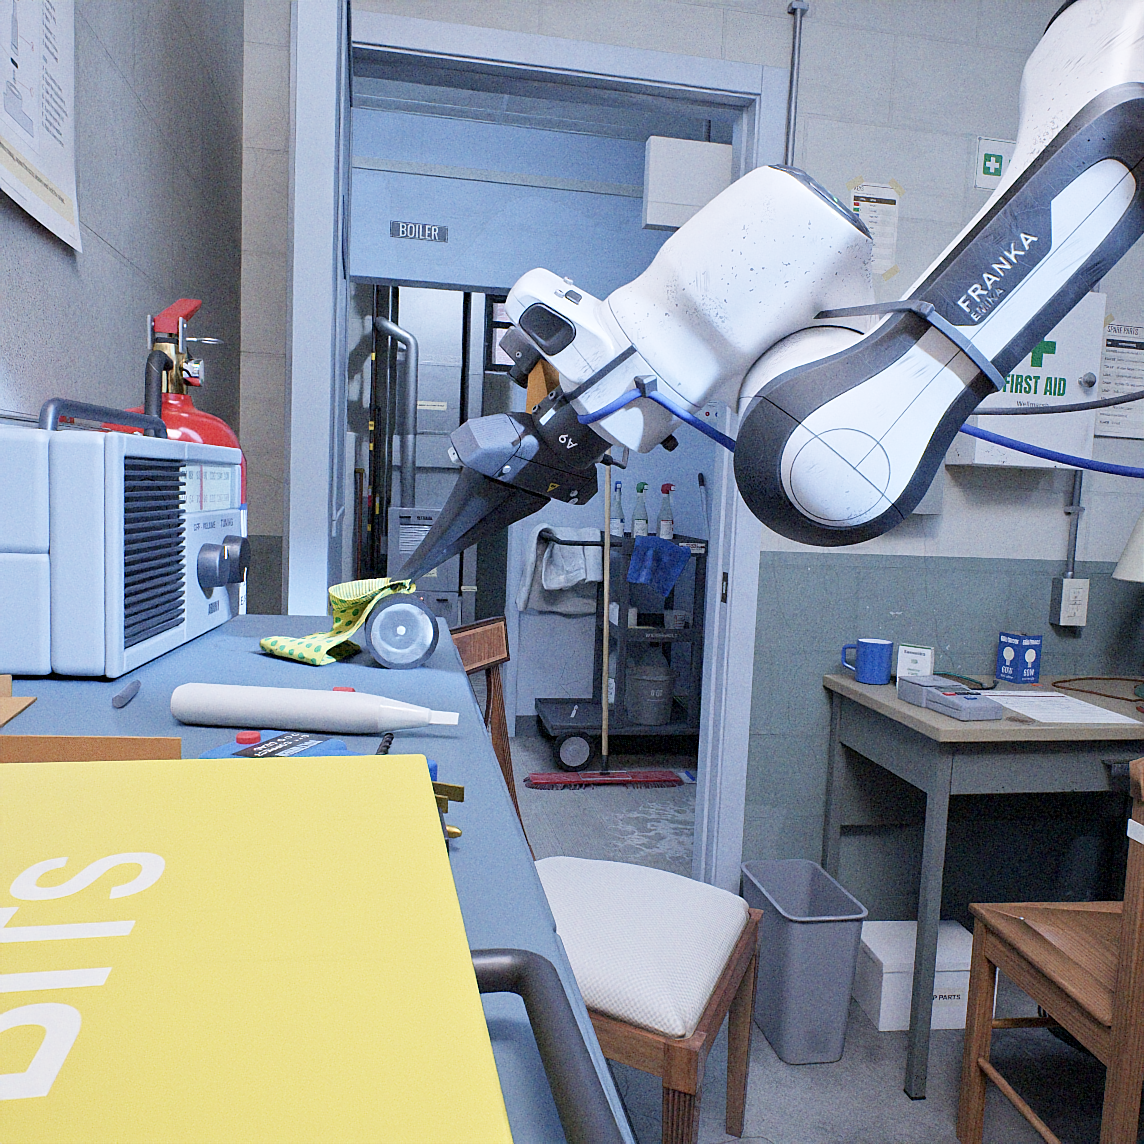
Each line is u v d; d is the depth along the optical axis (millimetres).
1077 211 425
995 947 1663
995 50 2179
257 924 168
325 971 153
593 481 644
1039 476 2307
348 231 1805
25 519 547
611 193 4251
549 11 1982
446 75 2005
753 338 529
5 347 780
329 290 1080
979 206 2208
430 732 488
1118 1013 1344
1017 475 2295
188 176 1425
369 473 5841
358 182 4053
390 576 5818
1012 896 2408
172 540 647
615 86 2049
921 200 2180
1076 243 430
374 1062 130
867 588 2248
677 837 3220
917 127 2161
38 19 826
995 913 1693
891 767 1982
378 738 472
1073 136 419
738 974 1544
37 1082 122
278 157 1909
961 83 2171
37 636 554
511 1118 194
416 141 4082
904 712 1886
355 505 6023
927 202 2183
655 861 3004
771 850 2267
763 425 473
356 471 5976
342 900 179
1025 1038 2096
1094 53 434
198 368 922
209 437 900
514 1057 214
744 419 486
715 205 521
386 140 4058
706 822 2279
